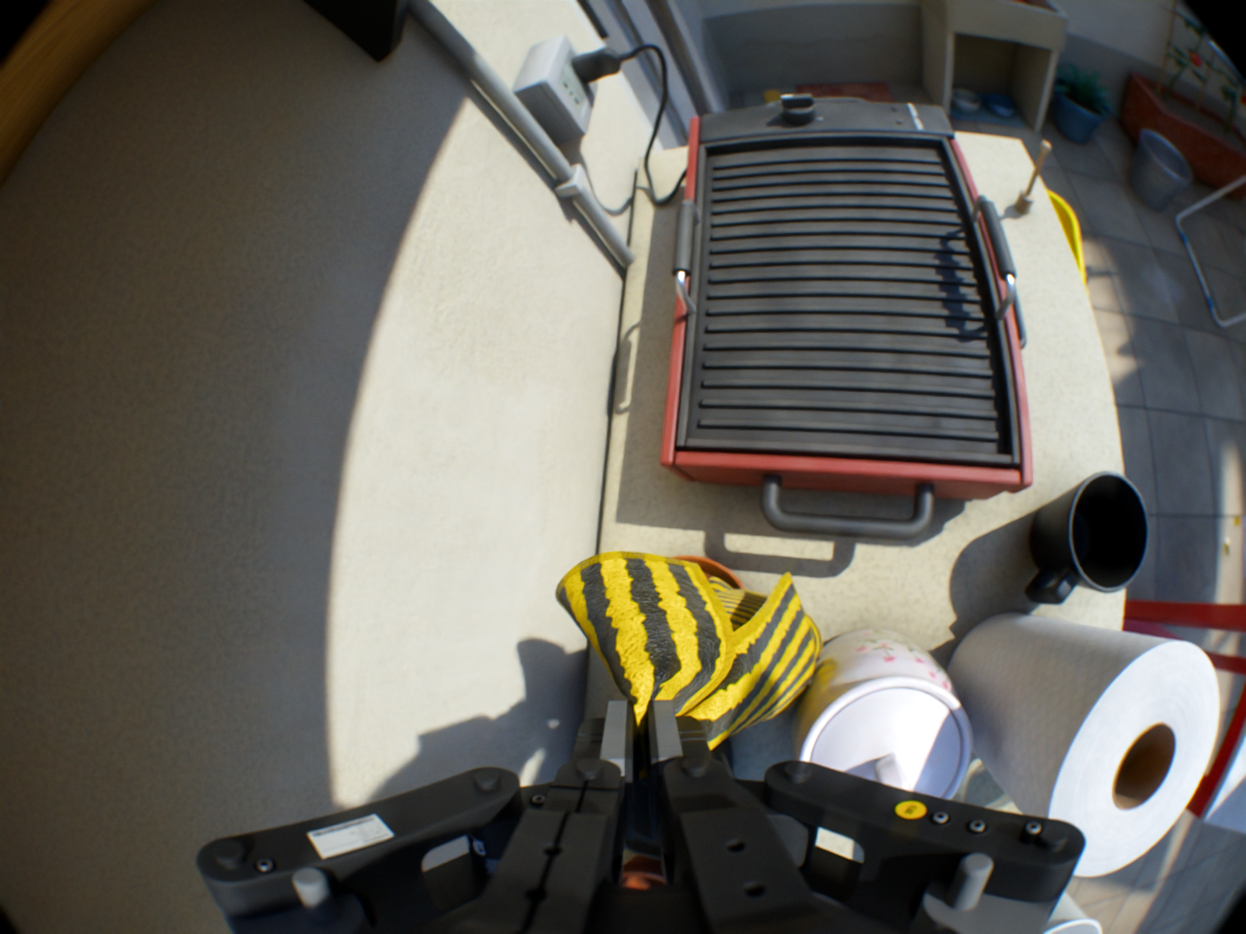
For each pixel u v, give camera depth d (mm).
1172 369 686
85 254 78
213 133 114
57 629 77
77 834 53
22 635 60
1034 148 941
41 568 74
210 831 120
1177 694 83
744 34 1201
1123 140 703
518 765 363
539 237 375
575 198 405
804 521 323
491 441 336
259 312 166
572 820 54
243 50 105
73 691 78
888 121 311
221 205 133
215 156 120
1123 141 704
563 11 361
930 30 828
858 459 300
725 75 1441
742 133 376
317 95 158
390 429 250
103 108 54
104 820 70
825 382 319
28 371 65
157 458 127
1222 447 553
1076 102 686
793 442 316
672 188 515
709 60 1194
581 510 464
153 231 105
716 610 152
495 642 342
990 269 263
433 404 281
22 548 66
